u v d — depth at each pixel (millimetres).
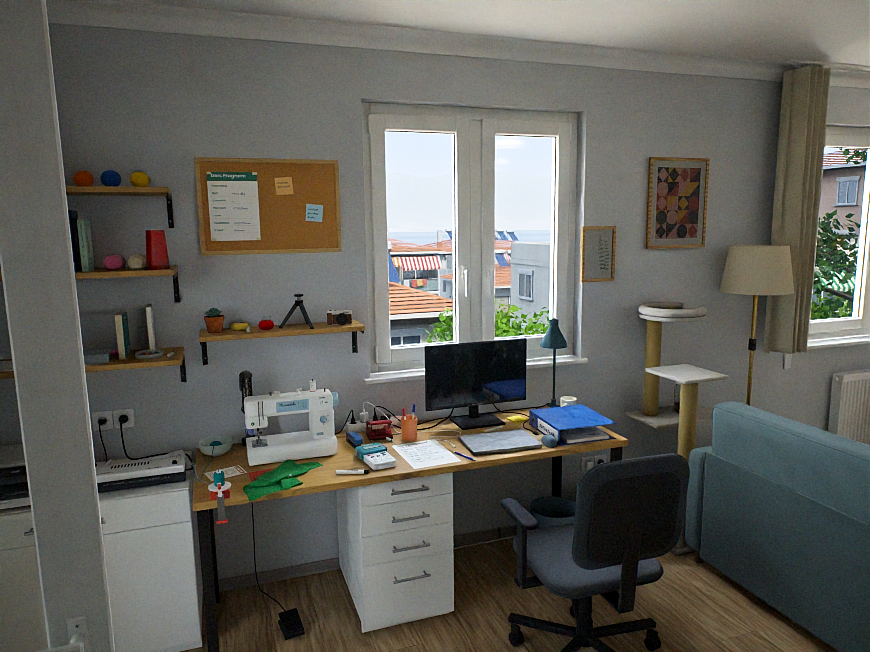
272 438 2720
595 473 2024
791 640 2603
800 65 3523
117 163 2607
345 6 2553
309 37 2767
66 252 968
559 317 3488
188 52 2633
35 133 931
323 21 2721
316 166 2863
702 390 3827
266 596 2964
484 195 3233
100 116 2561
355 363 3074
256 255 2845
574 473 3603
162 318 2752
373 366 3191
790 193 3615
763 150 3712
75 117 2533
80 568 1042
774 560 2687
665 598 2905
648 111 3413
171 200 2675
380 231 3080
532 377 3417
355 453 2740
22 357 967
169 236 2713
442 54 2987
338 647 2599
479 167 3222
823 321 4166
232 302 2840
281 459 2633
